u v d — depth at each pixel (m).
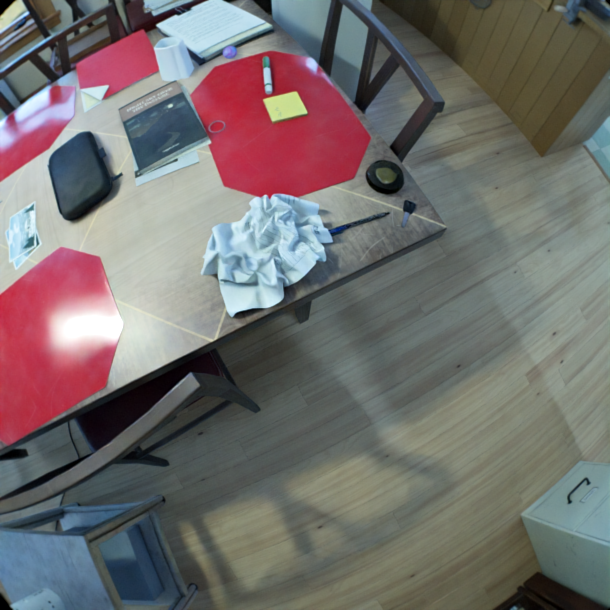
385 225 0.671
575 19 0.897
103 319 0.612
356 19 1.059
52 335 0.601
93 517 1.028
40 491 0.404
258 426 1.288
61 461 1.210
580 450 1.253
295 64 0.787
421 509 1.209
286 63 0.788
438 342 1.378
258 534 1.178
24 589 0.555
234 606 1.083
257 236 0.628
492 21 1.361
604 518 0.766
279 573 1.134
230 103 0.746
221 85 0.764
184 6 1.336
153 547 1.014
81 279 0.632
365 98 0.846
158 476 1.223
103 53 0.822
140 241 0.656
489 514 1.195
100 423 0.836
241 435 1.277
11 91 1.383
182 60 0.721
